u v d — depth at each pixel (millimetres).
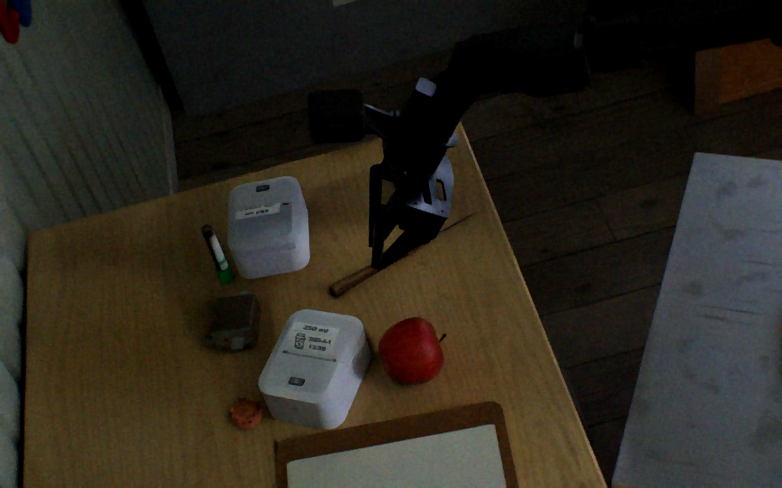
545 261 2432
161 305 1309
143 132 2562
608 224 2471
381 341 1150
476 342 1198
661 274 2354
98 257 1379
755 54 2575
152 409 1209
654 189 2518
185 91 2897
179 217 1403
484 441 1109
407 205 960
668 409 1157
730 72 2597
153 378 1237
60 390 1248
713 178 1362
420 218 969
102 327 1301
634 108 2705
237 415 1163
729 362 1183
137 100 2577
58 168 1707
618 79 2785
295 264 1301
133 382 1238
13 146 1505
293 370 1147
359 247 1319
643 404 1166
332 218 1358
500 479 1078
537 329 1196
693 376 1179
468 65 943
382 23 2878
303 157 2783
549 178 2595
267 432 1164
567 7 2962
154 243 1380
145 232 1395
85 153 1934
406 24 2895
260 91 2945
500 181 2615
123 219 1418
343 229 1343
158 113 2848
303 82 2954
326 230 1346
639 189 2526
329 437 1143
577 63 905
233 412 1167
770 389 1153
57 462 1183
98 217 1428
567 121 2714
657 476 1109
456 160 1390
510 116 2759
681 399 1163
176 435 1181
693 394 1164
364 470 1109
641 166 2572
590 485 1063
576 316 2317
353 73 2967
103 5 2479
